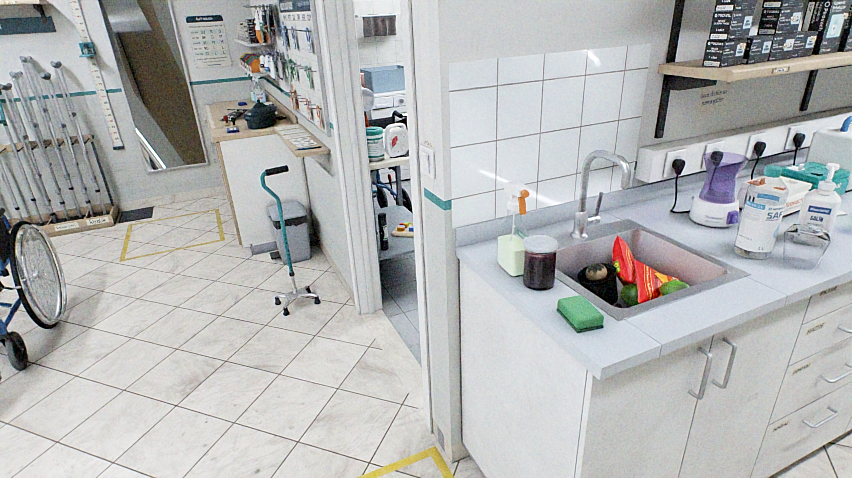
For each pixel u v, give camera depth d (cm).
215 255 354.8
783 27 142.9
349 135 236.1
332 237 306.9
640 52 149.6
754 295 116.7
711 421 130.5
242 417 210.7
